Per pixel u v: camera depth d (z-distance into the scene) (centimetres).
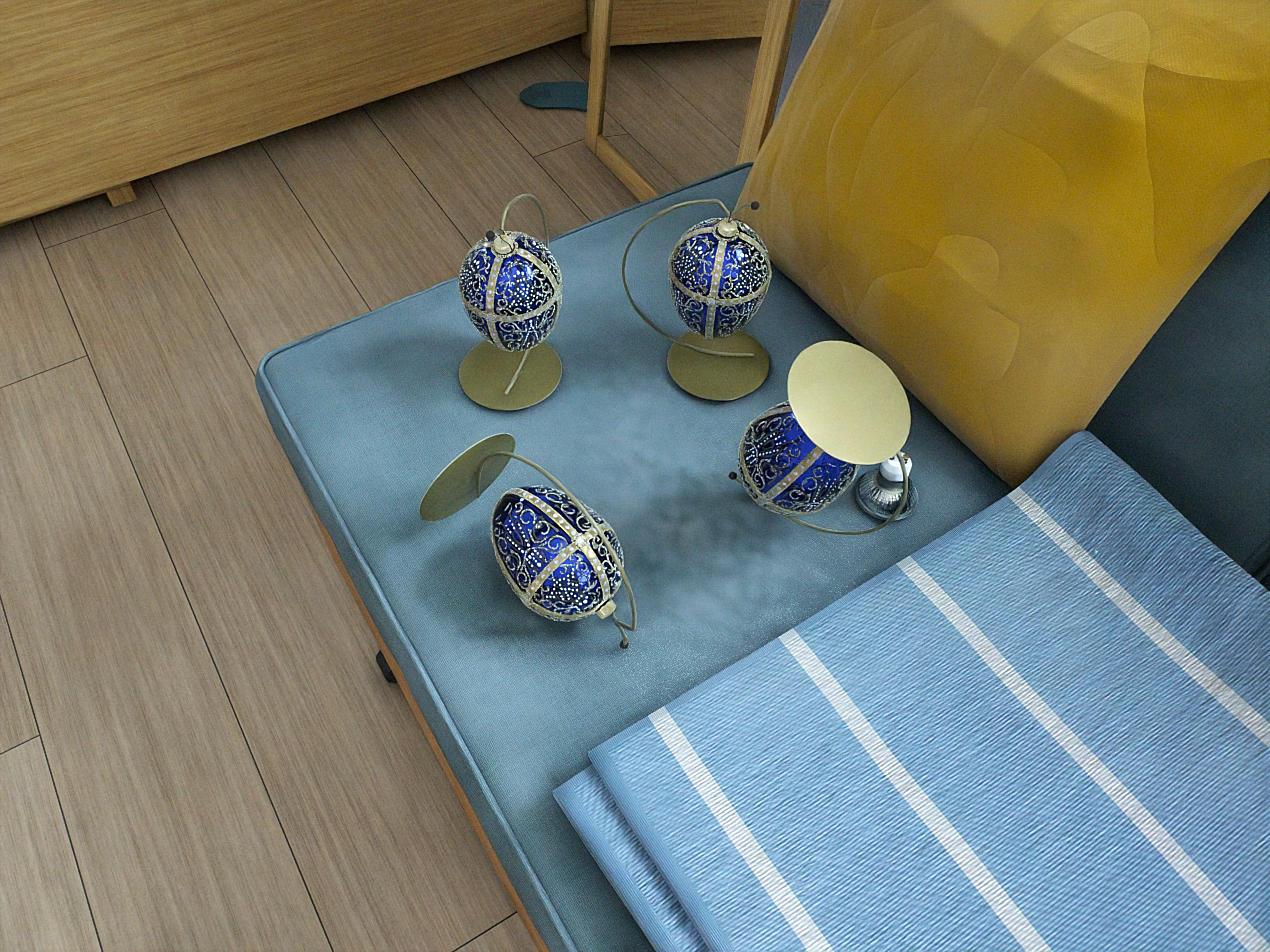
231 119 167.2
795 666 70.6
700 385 90.0
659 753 66.9
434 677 74.7
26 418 143.6
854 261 84.4
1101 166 68.8
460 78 193.7
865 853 63.5
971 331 77.7
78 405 145.1
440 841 109.0
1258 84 63.4
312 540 131.7
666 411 89.2
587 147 181.1
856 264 84.4
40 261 162.9
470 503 83.1
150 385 147.4
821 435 65.5
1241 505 82.2
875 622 72.6
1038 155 70.9
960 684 70.1
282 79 167.2
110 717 117.2
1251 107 64.0
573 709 72.5
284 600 126.4
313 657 121.8
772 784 65.8
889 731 68.1
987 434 81.4
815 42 87.9
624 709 72.5
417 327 94.9
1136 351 74.8
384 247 165.2
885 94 79.1
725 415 88.9
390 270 162.0
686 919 61.5
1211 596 71.3
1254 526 82.1
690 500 84.0
